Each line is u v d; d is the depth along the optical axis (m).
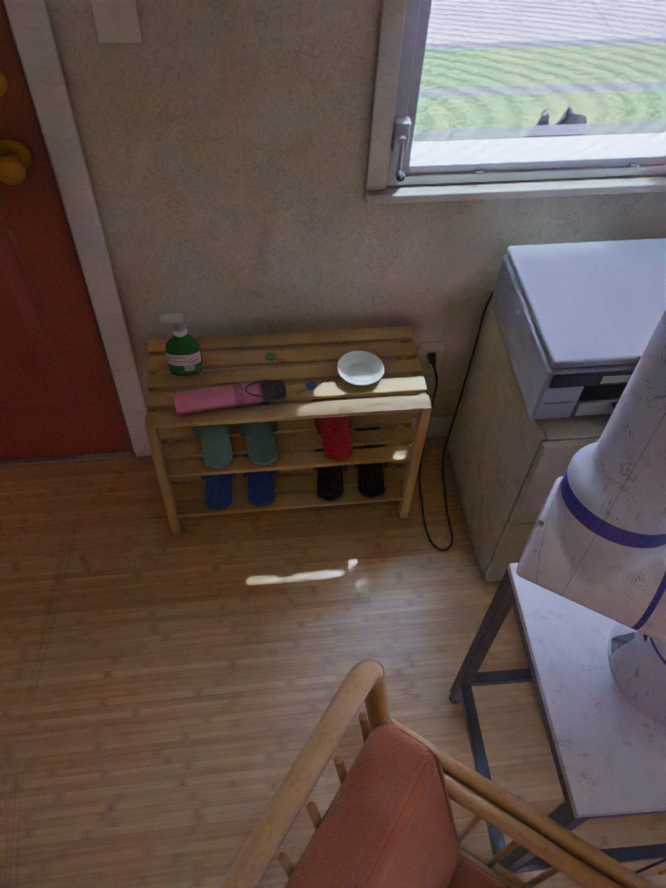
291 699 1.765
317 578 1.956
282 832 0.842
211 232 1.600
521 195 1.583
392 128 1.447
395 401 1.711
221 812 1.616
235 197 1.540
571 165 1.587
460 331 1.925
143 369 1.903
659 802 1.060
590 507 0.945
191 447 1.847
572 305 1.479
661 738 1.112
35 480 2.106
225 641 1.844
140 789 1.637
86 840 1.576
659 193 1.656
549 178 1.596
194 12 1.256
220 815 1.612
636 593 0.983
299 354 1.789
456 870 1.196
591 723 1.121
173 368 1.711
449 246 1.703
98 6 1.228
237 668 1.804
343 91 1.390
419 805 0.927
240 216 1.577
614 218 1.696
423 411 1.709
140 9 1.244
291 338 1.820
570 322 1.449
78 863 1.551
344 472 2.162
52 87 1.312
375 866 0.867
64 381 1.916
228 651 1.829
